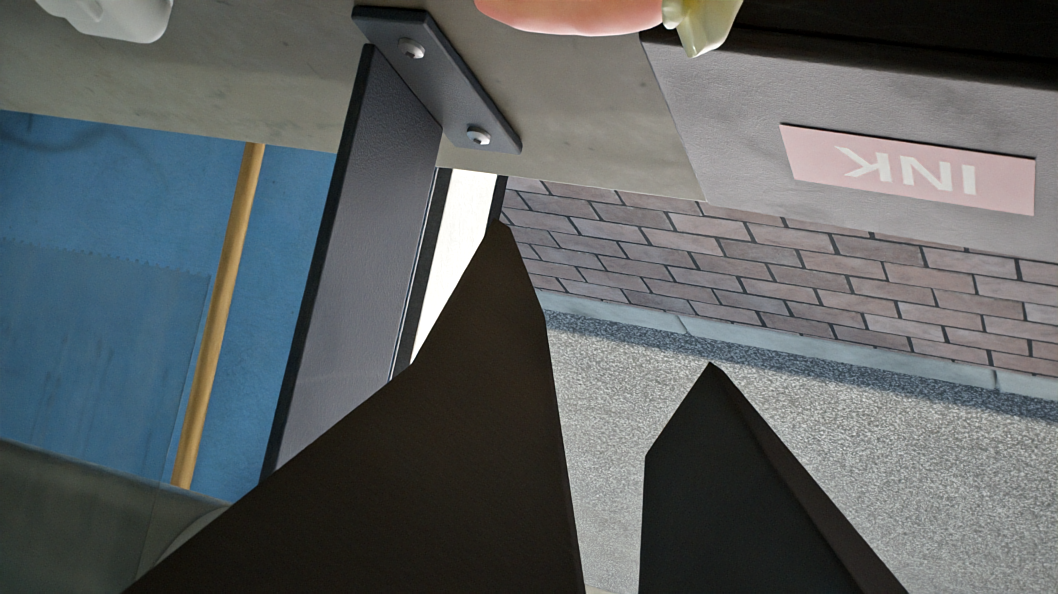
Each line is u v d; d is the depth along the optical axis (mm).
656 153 351
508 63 332
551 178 388
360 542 52
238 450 1719
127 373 1827
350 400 341
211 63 391
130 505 323
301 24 349
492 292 91
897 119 256
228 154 1859
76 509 323
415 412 66
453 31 326
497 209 2068
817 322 3581
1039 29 237
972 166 263
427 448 63
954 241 295
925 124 255
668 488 114
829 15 251
